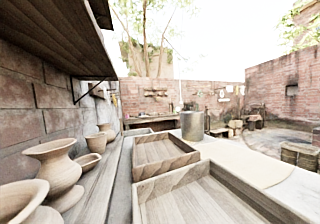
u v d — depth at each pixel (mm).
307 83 2605
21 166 214
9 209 98
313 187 185
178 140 399
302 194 174
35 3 139
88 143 336
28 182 109
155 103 2880
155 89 2750
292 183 199
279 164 257
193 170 215
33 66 264
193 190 195
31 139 245
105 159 322
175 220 145
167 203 172
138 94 2695
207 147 395
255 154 316
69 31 199
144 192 175
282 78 3068
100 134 398
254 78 3801
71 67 362
